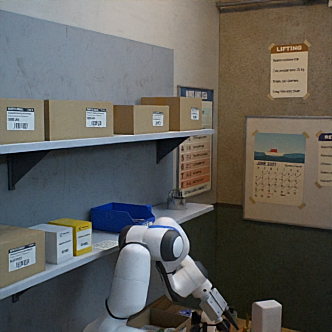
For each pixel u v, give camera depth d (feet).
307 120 9.156
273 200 9.620
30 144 4.371
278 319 6.986
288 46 9.208
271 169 9.579
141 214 6.579
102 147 6.608
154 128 6.369
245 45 9.602
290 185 9.432
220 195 10.184
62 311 6.097
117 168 6.946
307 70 9.091
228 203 10.117
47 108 4.657
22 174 5.130
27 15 5.347
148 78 7.521
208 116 9.559
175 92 8.392
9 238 4.392
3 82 5.060
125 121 5.955
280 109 9.404
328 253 9.253
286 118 9.338
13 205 5.283
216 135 10.031
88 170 6.375
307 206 9.321
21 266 4.437
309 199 9.290
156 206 7.912
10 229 4.718
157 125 6.432
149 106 6.220
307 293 9.524
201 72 9.234
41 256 4.665
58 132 4.773
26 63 5.320
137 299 4.809
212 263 10.263
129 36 7.079
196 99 7.410
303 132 9.210
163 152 7.847
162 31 7.885
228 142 9.979
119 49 6.810
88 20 6.254
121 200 7.084
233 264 10.205
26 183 5.430
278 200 9.572
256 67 9.543
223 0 9.720
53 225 5.168
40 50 5.491
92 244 5.652
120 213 6.149
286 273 9.683
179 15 8.346
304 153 9.244
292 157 9.359
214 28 9.622
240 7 9.571
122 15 6.896
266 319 6.917
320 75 8.990
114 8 6.722
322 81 8.984
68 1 5.906
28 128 4.413
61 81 5.822
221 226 10.246
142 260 4.886
